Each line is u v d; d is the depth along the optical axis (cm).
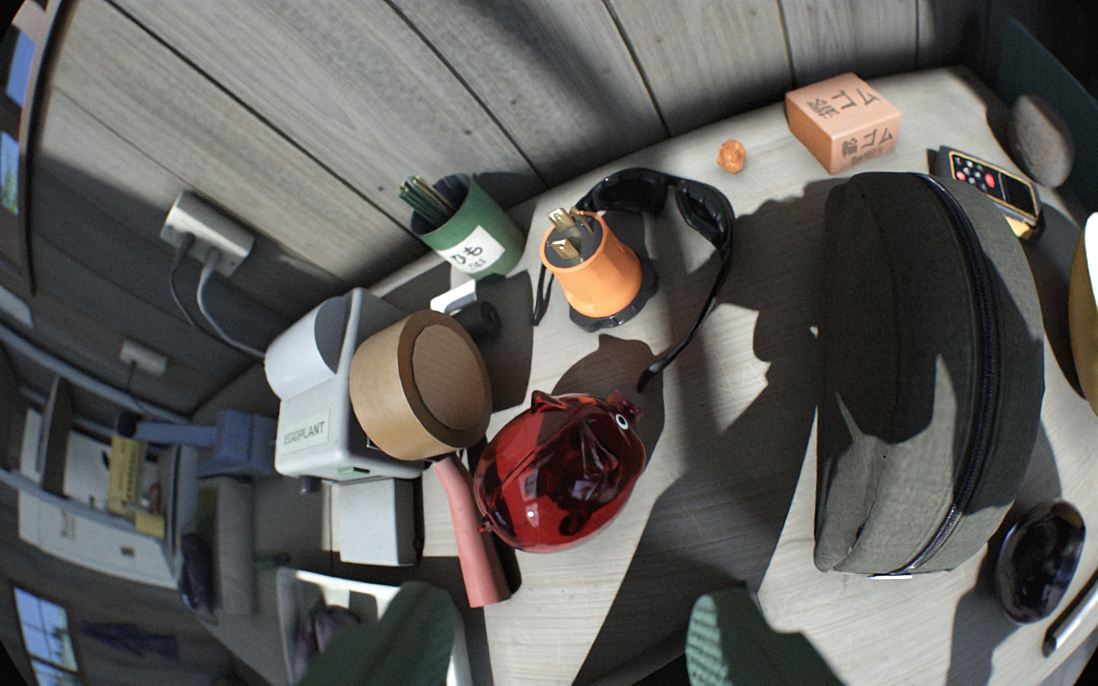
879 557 11.3
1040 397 6.1
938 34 18.6
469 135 35.0
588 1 23.9
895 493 10.2
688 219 30.1
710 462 24.2
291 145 31.0
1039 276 13.3
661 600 22.0
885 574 13.2
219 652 157.9
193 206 31.0
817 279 24.6
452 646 8.2
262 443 45.6
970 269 8.7
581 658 22.4
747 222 28.9
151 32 13.7
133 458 68.2
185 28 15.5
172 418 82.8
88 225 26.6
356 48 24.5
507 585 26.5
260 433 45.8
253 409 59.8
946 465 8.7
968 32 15.9
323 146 32.3
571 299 31.4
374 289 50.4
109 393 63.2
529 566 27.1
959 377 8.5
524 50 27.6
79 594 73.8
